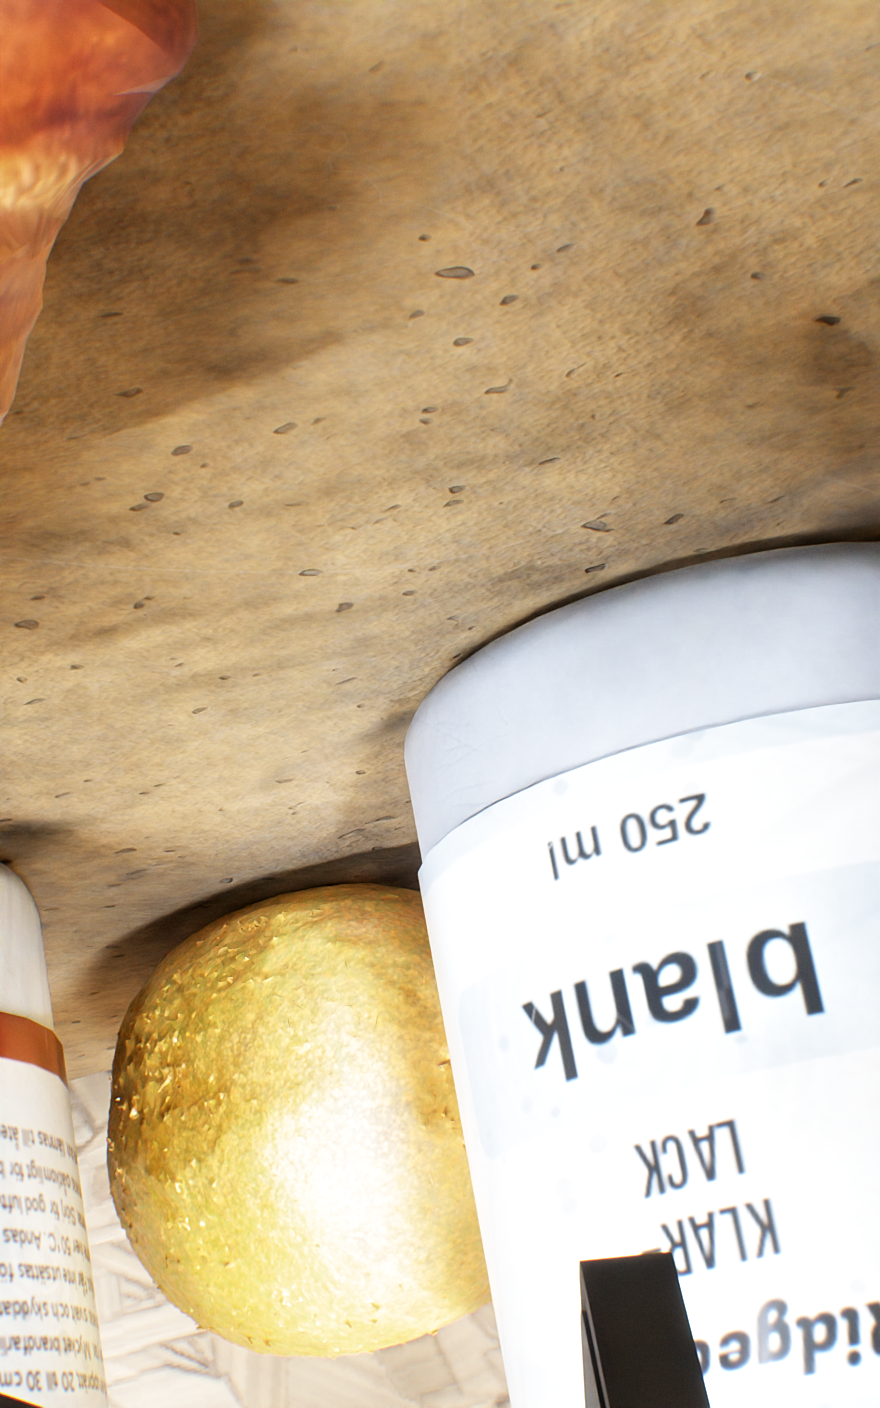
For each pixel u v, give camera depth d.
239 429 0.183
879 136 0.161
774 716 0.211
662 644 0.215
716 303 0.178
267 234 0.159
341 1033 0.264
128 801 0.255
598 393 0.188
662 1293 0.117
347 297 0.168
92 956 0.305
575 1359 0.209
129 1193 0.282
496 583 0.218
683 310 0.178
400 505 0.200
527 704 0.220
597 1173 0.209
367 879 0.295
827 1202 0.200
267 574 0.208
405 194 0.158
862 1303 0.197
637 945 0.210
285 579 0.210
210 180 0.152
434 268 0.167
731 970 0.206
